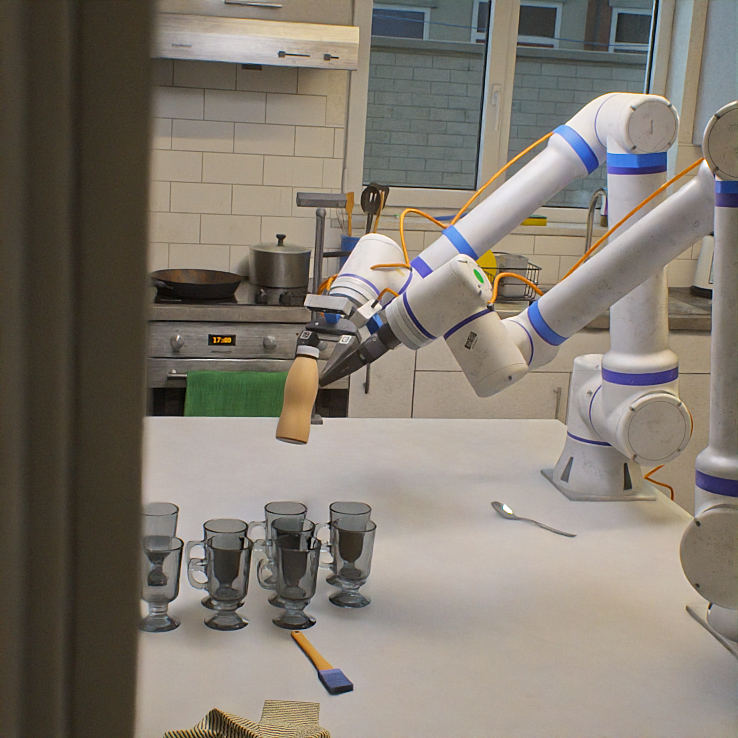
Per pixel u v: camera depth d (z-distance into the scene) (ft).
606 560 8.198
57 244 0.563
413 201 14.856
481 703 6.205
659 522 8.992
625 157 8.349
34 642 0.601
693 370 13.519
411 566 7.884
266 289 13.258
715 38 14.506
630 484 9.454
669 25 15.143
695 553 6.441
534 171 8.770
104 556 0.676
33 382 0.574
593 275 7.155
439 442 10.625
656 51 15.192
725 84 14.270
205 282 13.183
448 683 6.387
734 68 14.084
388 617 7.119
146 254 0.647
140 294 0.649
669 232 6.883
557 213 15.357
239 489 9.119
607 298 7.181
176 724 5.828
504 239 14.774
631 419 8.638
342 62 12.399
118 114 0.628
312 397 7.740
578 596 7.587
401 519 8.711
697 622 7.327
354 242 13.847
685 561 6.476
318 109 13.967
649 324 8.601
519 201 8.752
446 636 6.924
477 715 6.085
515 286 13.377
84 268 0.640
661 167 8.397
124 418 0.662
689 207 6.800
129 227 0.641
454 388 12.966
